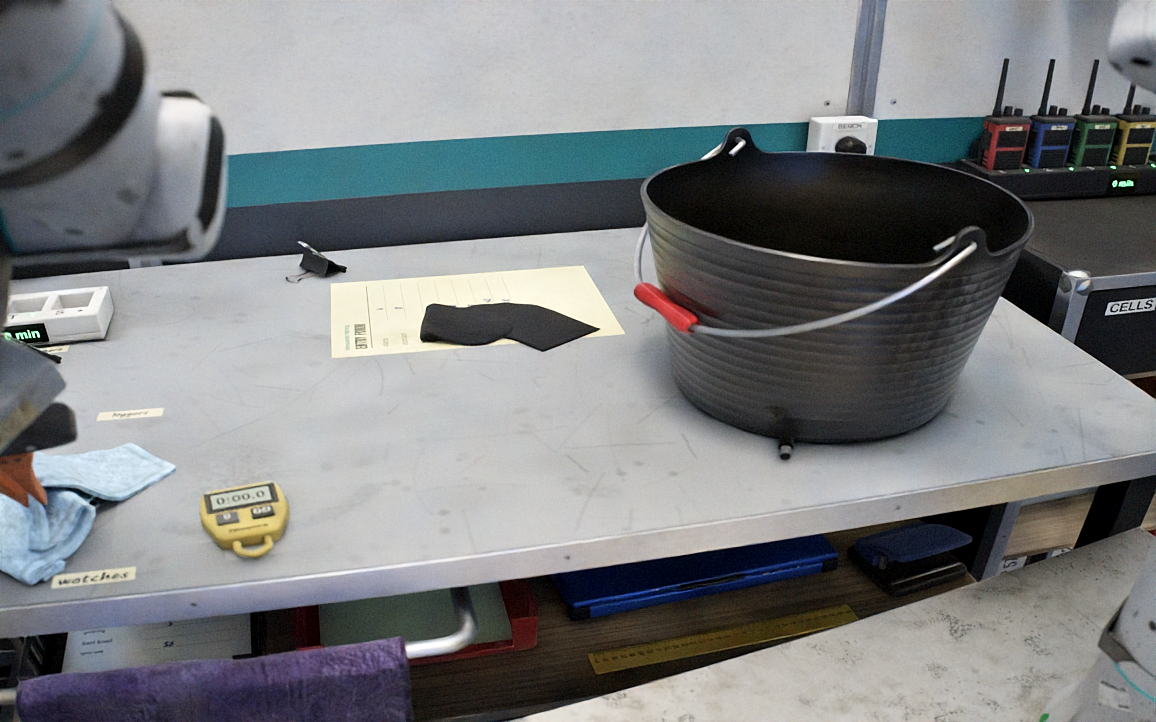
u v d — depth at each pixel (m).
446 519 0.800
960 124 1.460
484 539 0.777
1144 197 1.452
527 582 1.165
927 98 1.423
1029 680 0.781
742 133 1.021
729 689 0.779
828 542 1.275
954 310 0.809
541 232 1.397
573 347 1.078
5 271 0.491
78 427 0.915
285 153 1.250
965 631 0.837
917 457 0.887
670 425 0.935
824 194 1.059
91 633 1.135
